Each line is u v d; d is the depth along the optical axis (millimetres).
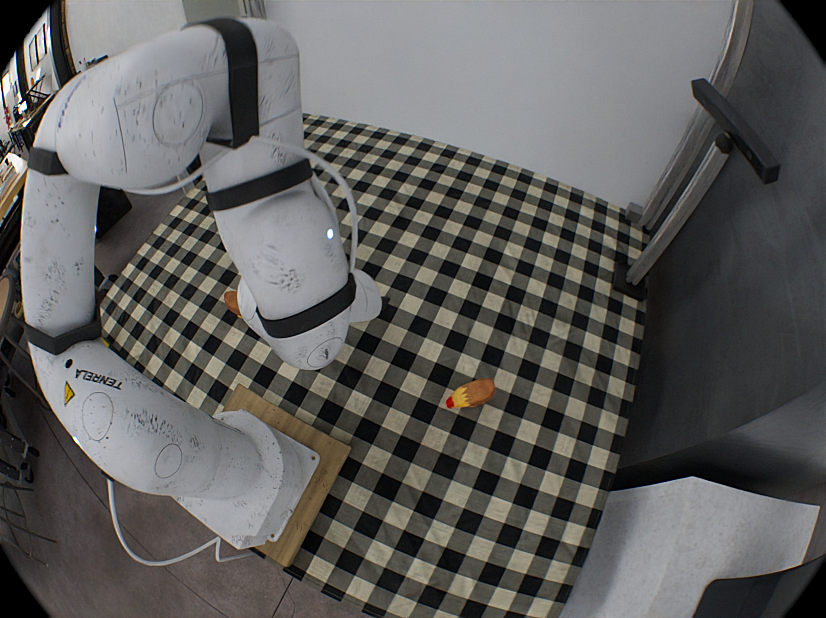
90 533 920
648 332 636
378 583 357
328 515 398
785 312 244
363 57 614
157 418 183
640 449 488
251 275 238
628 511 439
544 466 429
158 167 132
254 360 494
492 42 497
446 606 342
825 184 163
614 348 508
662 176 542
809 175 197
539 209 641
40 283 158
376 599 346
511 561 370
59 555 772
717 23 254
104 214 1668
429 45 546
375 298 423
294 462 384
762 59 250
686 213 395
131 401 174
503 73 541
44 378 165
